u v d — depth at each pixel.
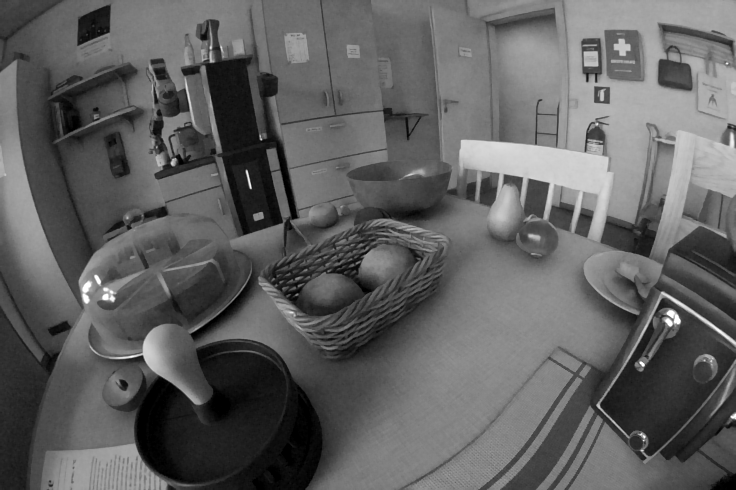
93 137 1.304
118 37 1.120
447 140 2.542
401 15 2.146
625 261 0.305
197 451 0.127
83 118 1.206
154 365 0.114
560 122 2.170
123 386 0.195
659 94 1.295
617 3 1.189
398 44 2.256
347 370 0.249
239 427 0.145
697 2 0.531
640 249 1.613
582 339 0.234
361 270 0.340
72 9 0.731
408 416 0.199
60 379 0.213
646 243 1.672
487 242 0.447
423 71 2.495
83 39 0.943
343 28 1.581
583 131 2.020
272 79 1.177
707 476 0.061
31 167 0.827
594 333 0.237
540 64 3.229
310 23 1.466
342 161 1.961
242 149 1.055
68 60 0.938
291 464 0.159
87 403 0.192
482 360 0.239
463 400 0.205
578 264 0.352
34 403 0.186
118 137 1.408
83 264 1.360
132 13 1.093
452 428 0.184
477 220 0.535
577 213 0.487
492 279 0.352
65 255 1.153
